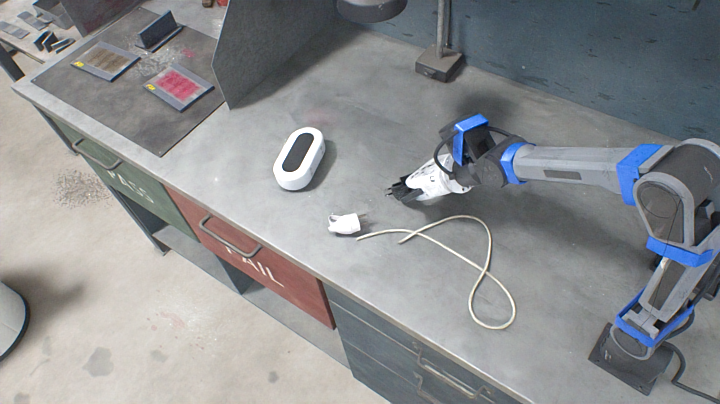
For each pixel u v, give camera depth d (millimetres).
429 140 1160
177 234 1973
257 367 1800
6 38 1728
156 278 2041
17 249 2173
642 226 990
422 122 1195
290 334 1863
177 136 1220
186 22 1499
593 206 1025
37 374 1843
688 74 993
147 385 1791
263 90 1300
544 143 1131
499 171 765
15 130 2610
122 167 1378
